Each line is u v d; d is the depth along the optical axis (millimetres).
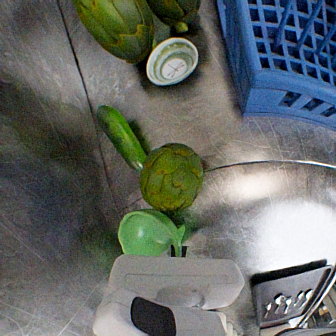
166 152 78
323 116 64
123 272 95
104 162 89
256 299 368
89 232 94
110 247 150
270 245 265
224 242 252
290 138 127
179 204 123
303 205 209
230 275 171
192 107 80
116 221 167
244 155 151
